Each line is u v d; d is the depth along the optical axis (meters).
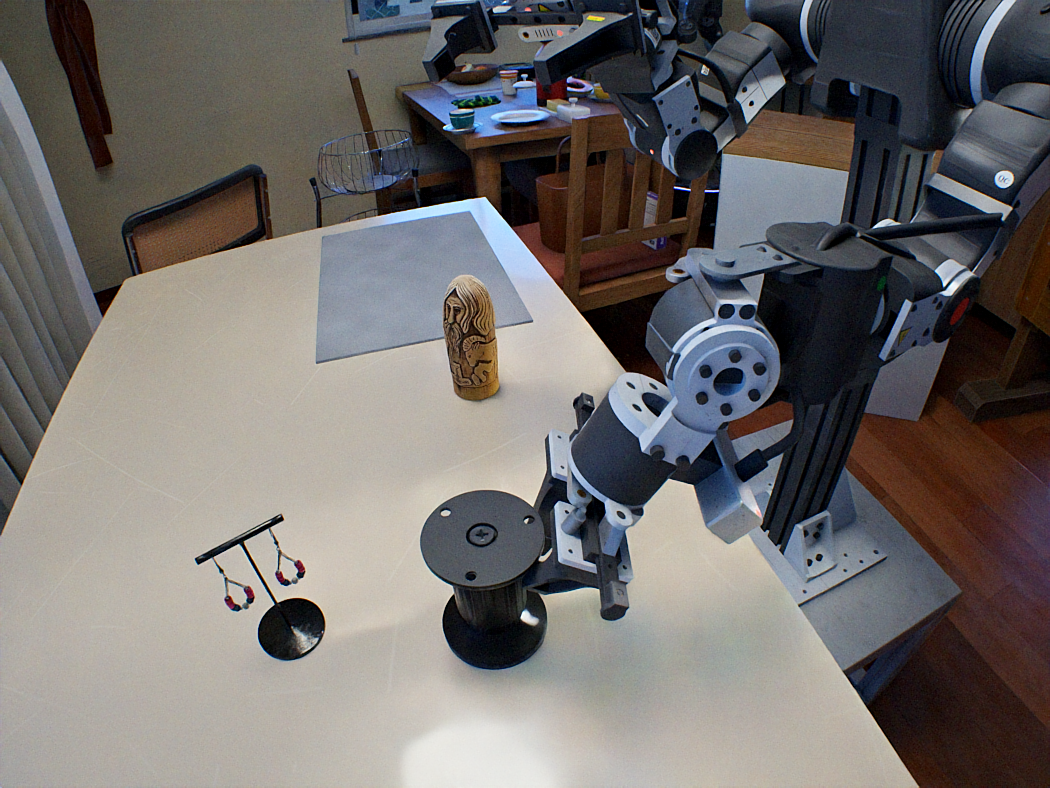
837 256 0.289
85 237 2.617
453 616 0.444
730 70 0.542
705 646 0.423
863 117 0.489
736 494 0.314
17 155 1.015
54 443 0.660
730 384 0.283
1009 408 1.677
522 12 0.391
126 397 0.729
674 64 0.522
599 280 1.644
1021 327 1.556
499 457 0.600
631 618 0.449
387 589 0.483
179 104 2.440
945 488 1.495
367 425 0.651
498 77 2.714
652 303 2.359
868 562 0.796
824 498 0.782
